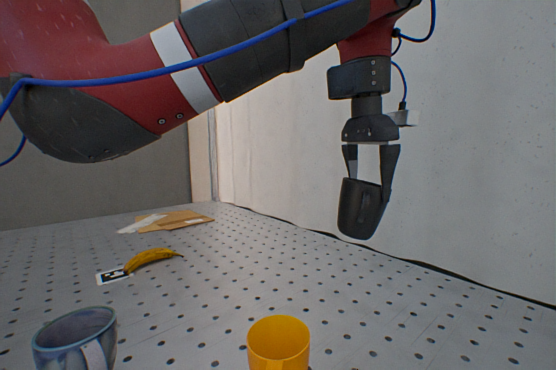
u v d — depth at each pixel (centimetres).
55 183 178.2
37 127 22.9
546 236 54.1
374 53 39.9
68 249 86.5
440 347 43.2
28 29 22.6
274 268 71.8
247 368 39.4
